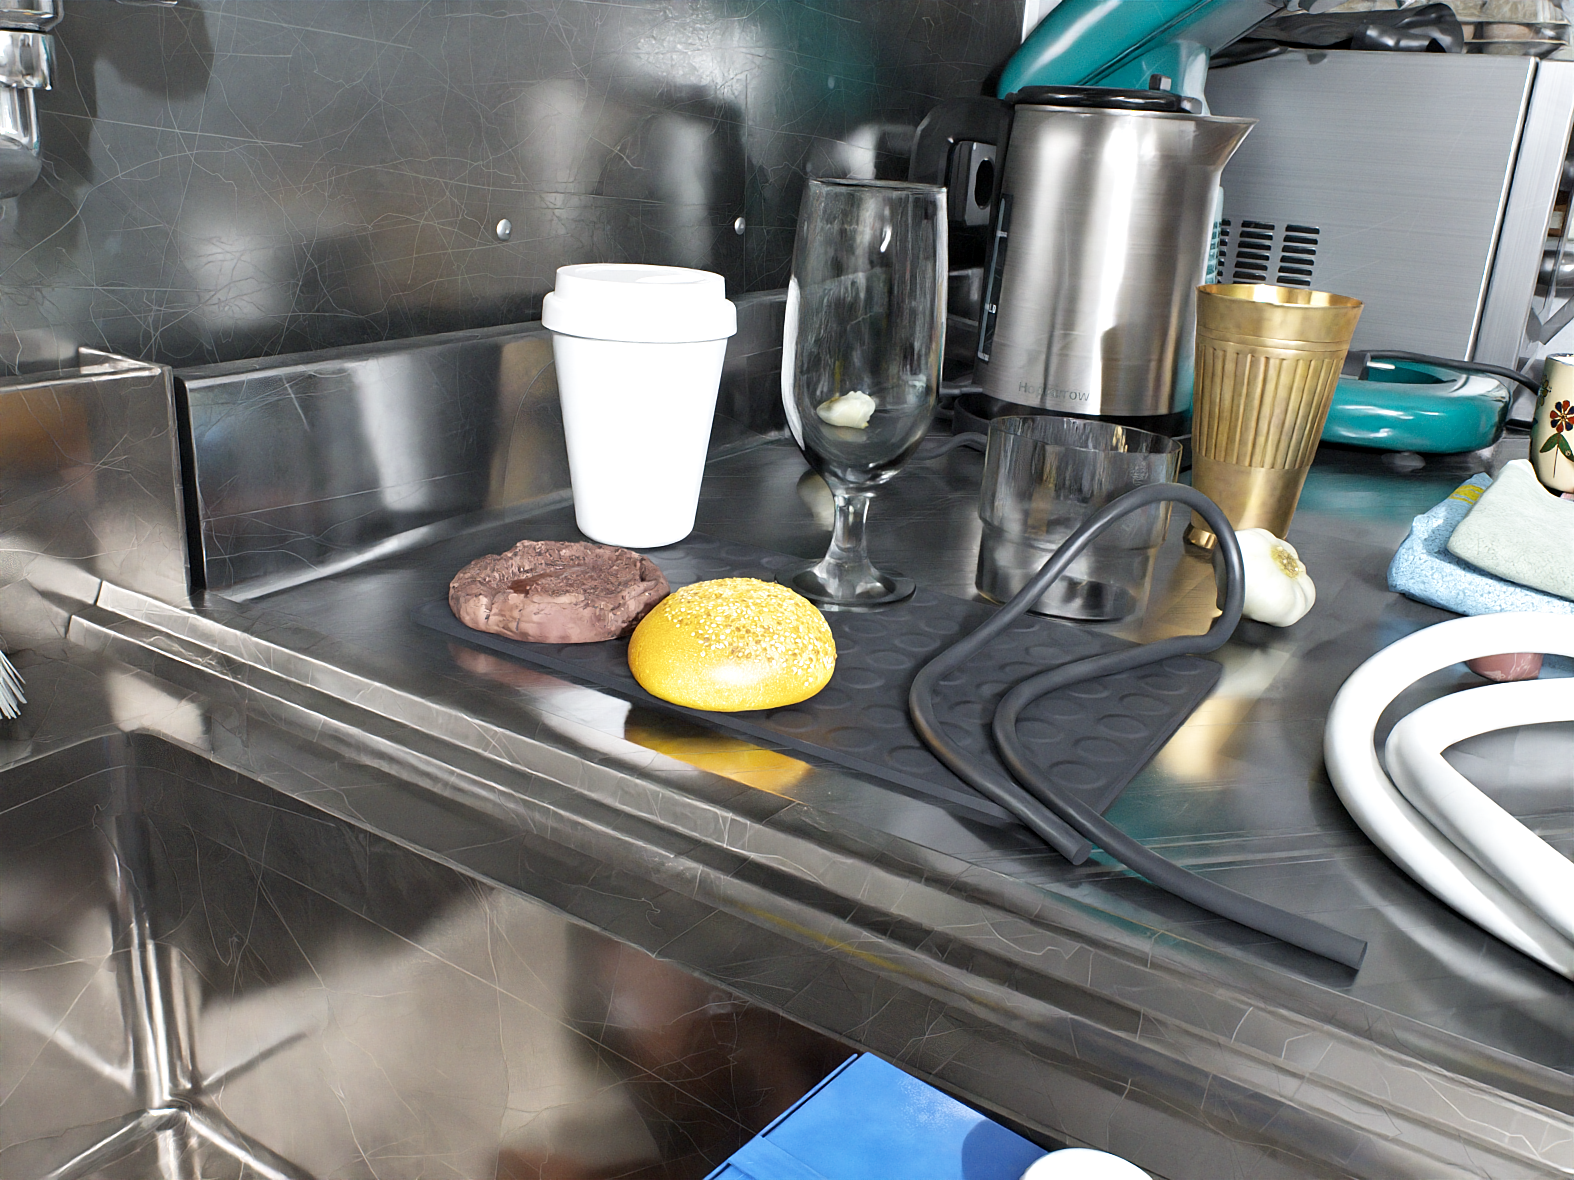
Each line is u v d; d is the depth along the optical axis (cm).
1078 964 33.5
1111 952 33.2
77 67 50.8
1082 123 81.7
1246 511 69.8
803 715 47.6
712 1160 35.9
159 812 46.4
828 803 42.5
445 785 42.5
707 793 39.5
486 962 39.0
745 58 86.6
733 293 91.3
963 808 42.7
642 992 35.8
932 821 41.8
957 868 36.4
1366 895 39.2
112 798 45.9
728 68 85.3
